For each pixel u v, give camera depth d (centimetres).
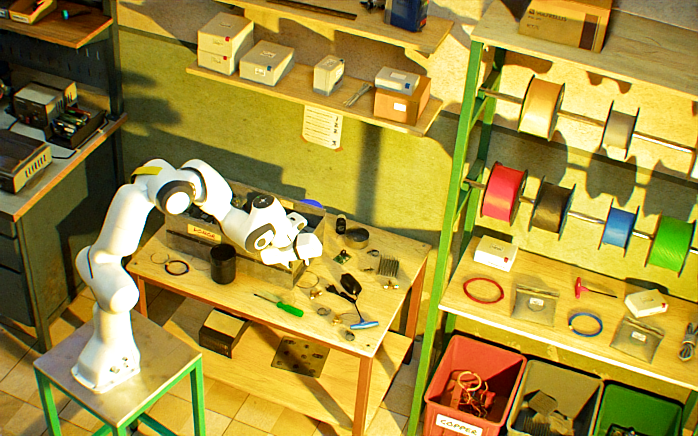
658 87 239.8
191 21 340.1
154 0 341.3
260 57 318.6
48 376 285.3
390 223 355.8
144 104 371.6
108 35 351.4
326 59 315.2
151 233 411.9
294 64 330.3
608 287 324.0
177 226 332.6
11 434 343.4
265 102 347.4
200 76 352.6
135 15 348.6
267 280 329.6
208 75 322.0
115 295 262.0
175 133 373.5
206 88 354.7
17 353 376.1
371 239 352.2
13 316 362.1
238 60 323.3
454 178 282.0
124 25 353.4
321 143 347.5
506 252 327.8
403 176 341.5
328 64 312.5
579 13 246.1
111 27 349.2
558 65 293.6
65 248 367.1
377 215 356.2
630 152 300.1
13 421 348.4
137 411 278.6
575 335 304.4
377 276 336.3
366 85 319.3
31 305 355.7
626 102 291.1
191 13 338.1
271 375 357.2
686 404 342.0
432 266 359.4
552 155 312.4
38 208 341.3
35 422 349.1
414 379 381.4
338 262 340.5
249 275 331.8
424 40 286.9
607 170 307.1
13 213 321.7
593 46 250.0
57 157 348.2
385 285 330.9
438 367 350.9
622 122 269.0
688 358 294.9
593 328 307.5
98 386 281.1
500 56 295.1
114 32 351.4
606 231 288.3
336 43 321.5
